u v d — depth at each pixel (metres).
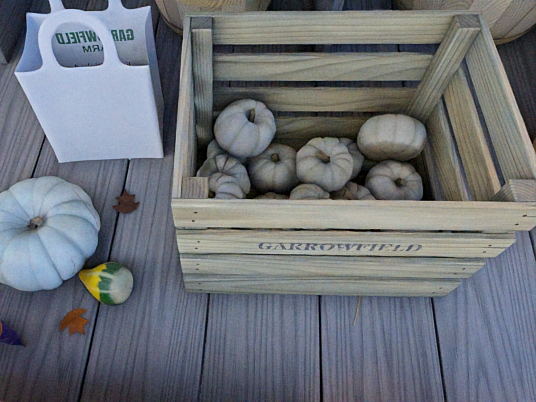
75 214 0.789
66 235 0.770
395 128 0.798
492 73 0.649
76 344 0.785
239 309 0.804
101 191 0.926
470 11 0.694
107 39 0.718
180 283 0.831
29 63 0.796
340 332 0.781
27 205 0.802
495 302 0.796
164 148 0.971
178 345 0.780
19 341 0.763
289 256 0.692
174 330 0.792
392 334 0.776
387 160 0.845
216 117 0.919
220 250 0.662
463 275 0.714
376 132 0.813
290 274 0.732
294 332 0.783
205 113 0.854
